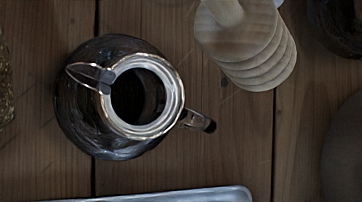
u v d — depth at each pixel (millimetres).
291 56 144
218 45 127
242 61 130
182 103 301
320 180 438
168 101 307
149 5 387
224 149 408
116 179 380
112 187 379
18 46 356
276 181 424
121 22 380
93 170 381
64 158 367
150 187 388
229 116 409
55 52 365
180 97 302
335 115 433
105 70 284
